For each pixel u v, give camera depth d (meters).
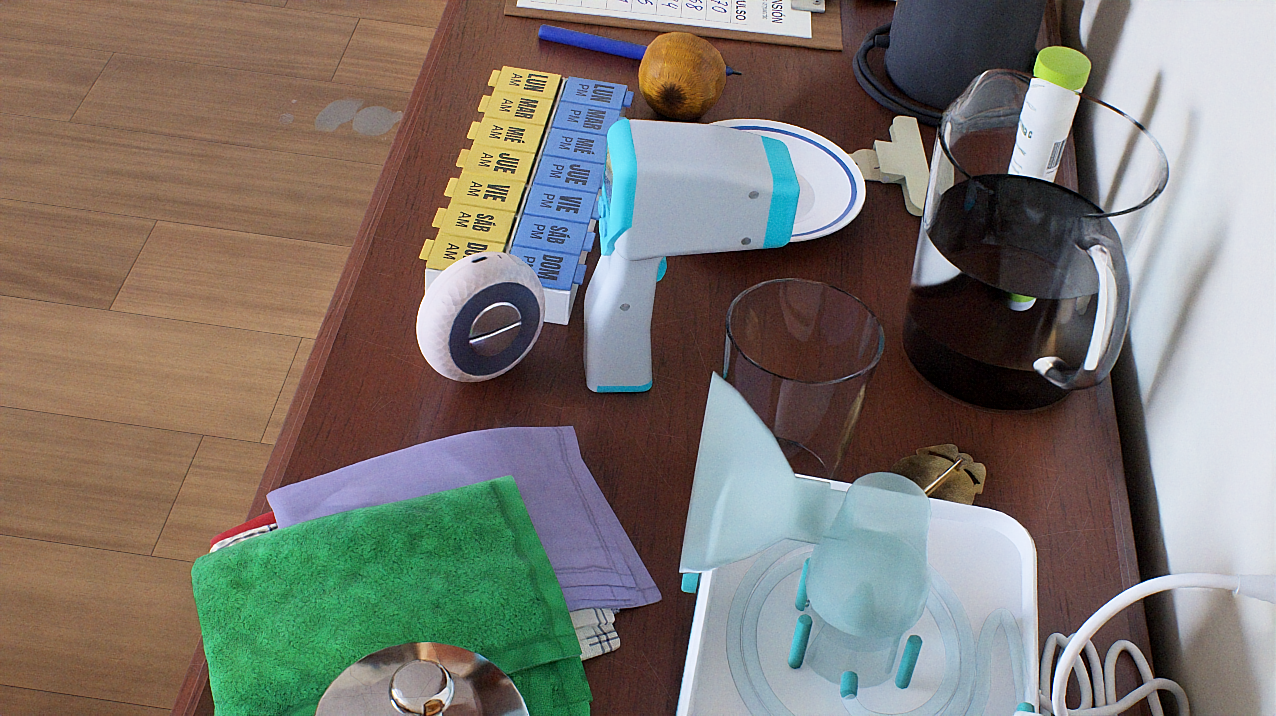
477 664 0.633
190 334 2.092
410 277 0.939
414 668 0.596
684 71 1.039
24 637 1.731
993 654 0.681
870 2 1.212
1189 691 0.778
